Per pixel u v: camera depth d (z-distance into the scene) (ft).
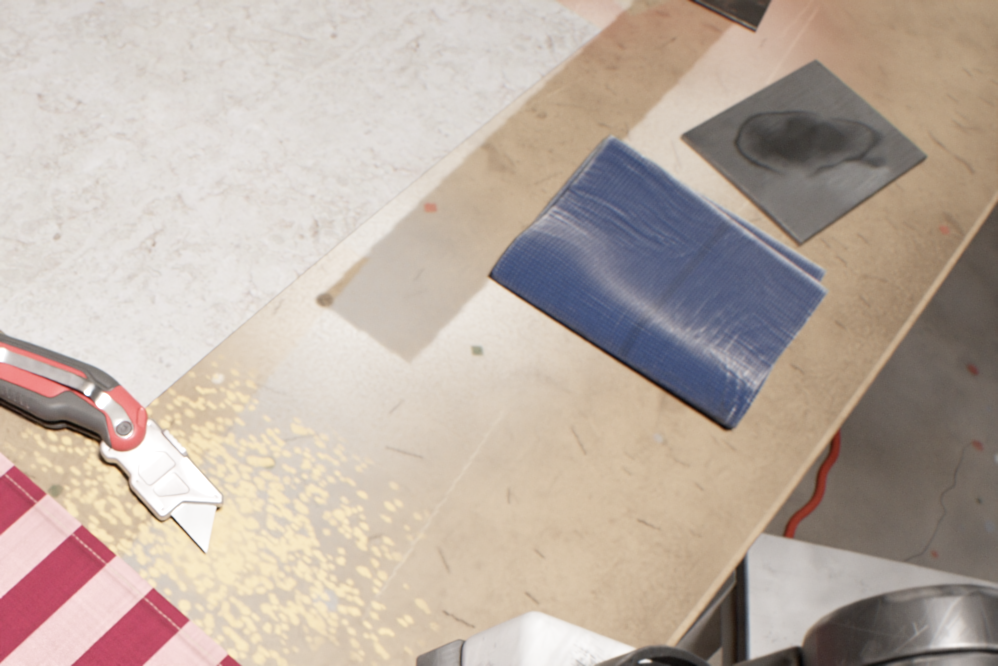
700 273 2.095
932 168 2.257
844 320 2.090
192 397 1.999
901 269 2.144
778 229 2.169
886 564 2.304
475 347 2.043
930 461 5.431
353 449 1.963
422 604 1.864
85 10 2.355
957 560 5.229
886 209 2.204
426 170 2.190
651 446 1.975
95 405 1.905
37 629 1.828
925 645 0.666
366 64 2.298
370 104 2.254
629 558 1.896
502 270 2.078
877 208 2.203
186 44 2.314
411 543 1.902
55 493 1.930
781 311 2.062
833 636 0.717
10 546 1.879
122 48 2.309
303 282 2.091
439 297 2.082
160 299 2.067
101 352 2.025
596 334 2.026
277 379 2.013
